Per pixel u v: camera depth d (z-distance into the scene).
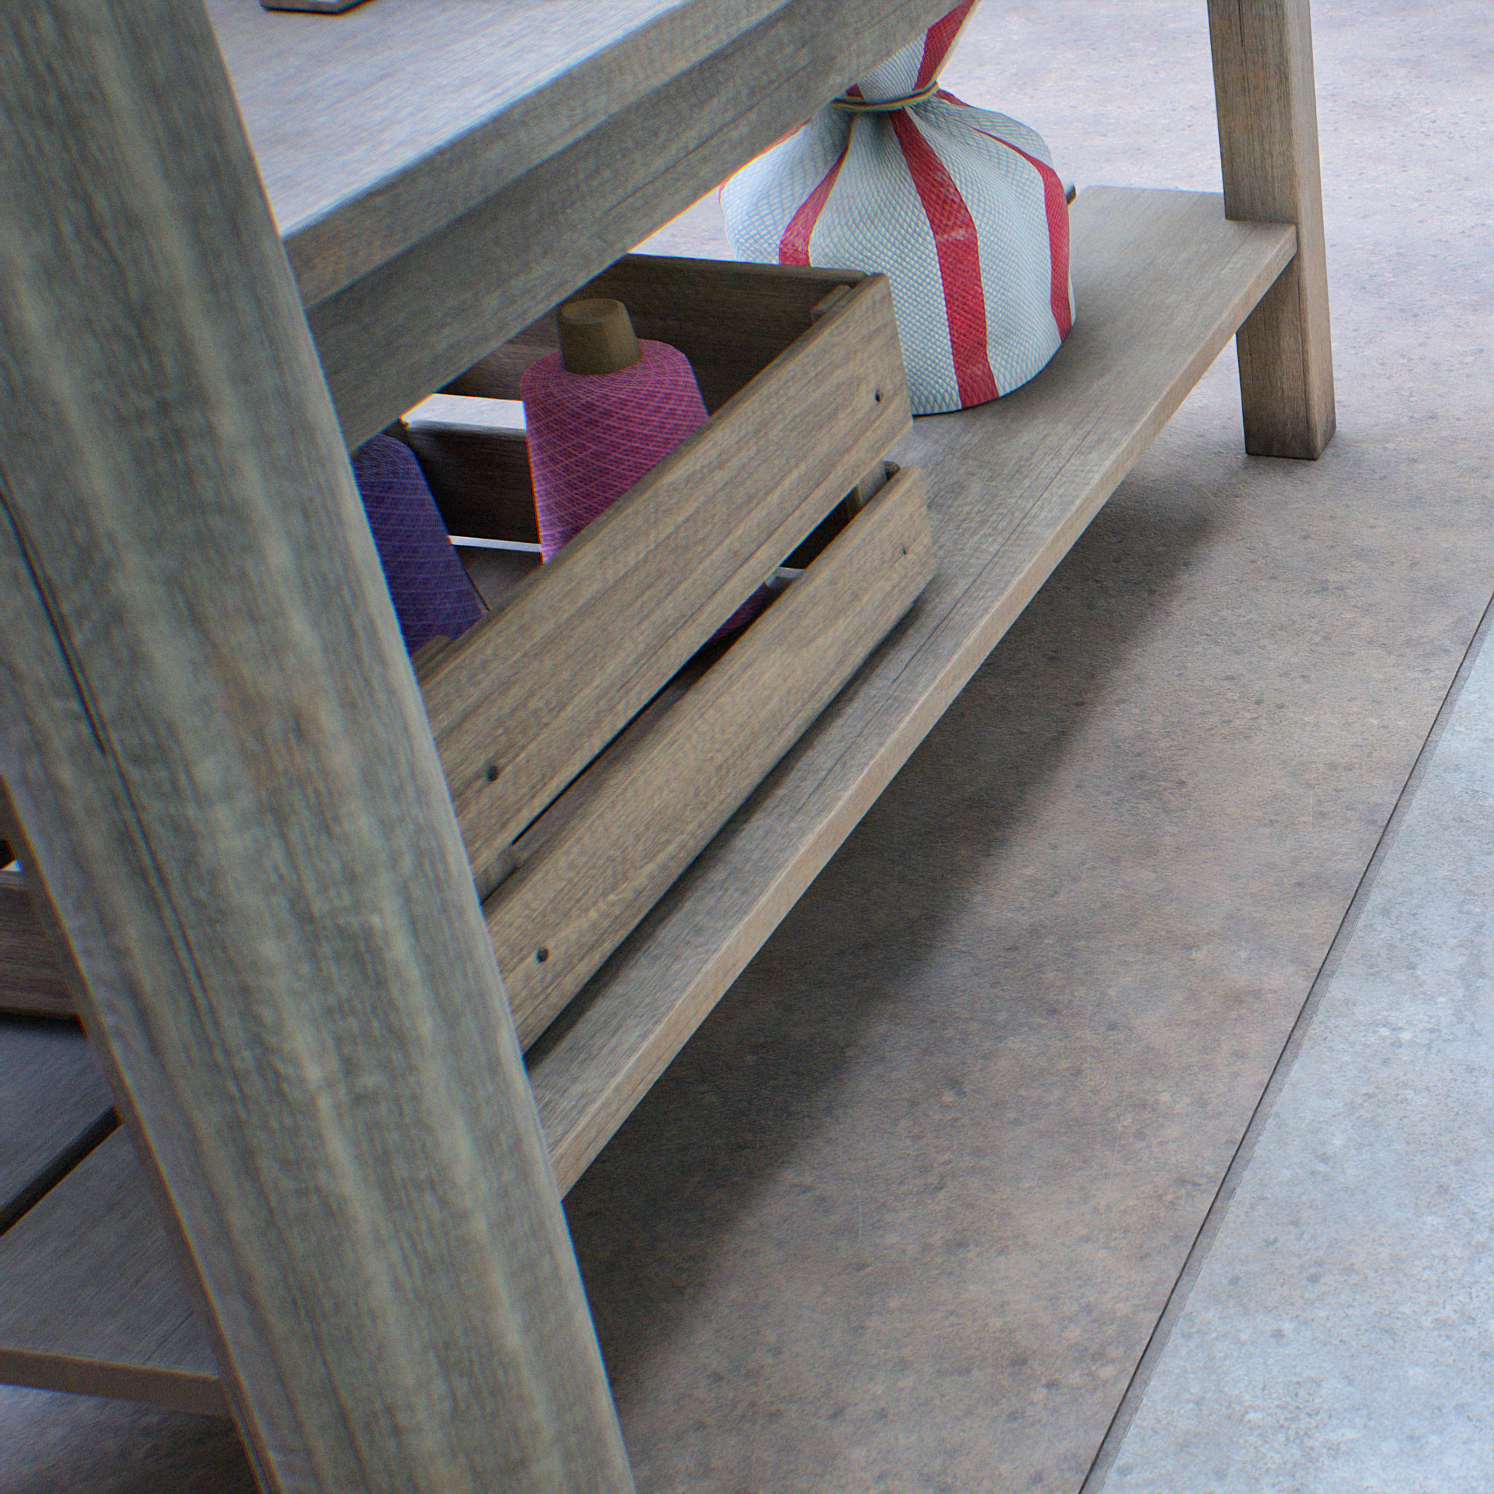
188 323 0.438
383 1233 0.530
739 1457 0.959
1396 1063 1.135
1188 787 1.331
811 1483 0.947
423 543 1.010
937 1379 0.986
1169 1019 1.166
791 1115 1.122
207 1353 0.796
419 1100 0.523
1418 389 1.741
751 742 1.018
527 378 1.068
